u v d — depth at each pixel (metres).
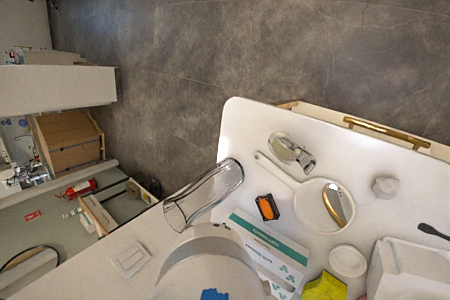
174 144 1.997
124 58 2.103
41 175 3.504
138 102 2.180
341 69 0.962
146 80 1.968
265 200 0.410
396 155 0.261
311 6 0.949
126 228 0.553
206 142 1.709
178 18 1.483
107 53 2.311
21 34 3.032
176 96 1.764
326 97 1.047
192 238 0.120
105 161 3.097
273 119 0.360
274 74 1.180
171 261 0.104
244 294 0.075
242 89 1.343
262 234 0.419
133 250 0.481
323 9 0.923
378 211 0.297
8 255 1.393
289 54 1.092
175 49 1.601
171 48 1.624
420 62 0.759
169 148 2.072
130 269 0.438
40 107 1.642
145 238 0.537
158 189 2.451
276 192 0.405
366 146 0.282
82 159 2.996
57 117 2.770
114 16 1.999
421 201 0.255
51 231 1.736
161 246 0.524
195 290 0.074
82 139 2.778
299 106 0.949
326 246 0.371
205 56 1.442
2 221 1.654
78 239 1.744
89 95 2.032
